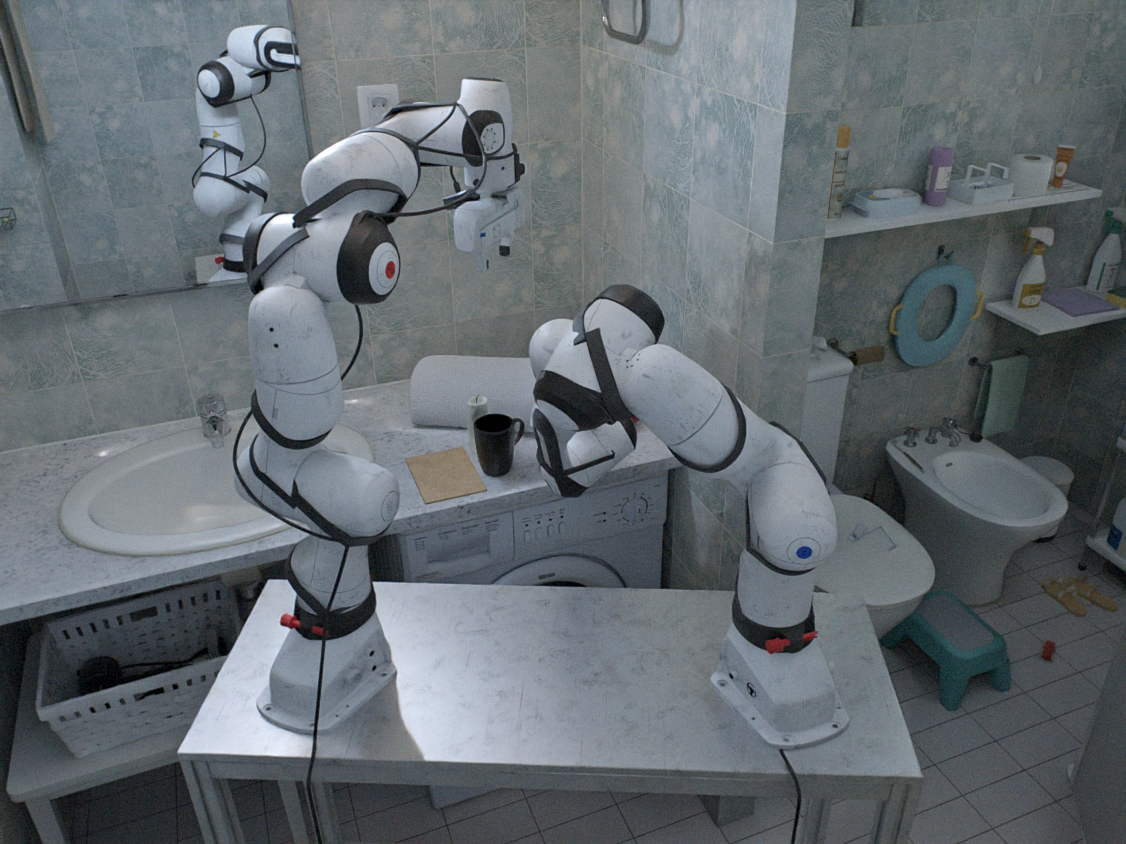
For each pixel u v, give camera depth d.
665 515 2.075
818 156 1.464
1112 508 3.205
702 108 1.635
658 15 1.720
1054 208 2.854
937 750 2.393
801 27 1.353
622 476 1.933
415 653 1.509
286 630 1.558
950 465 2.931
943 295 2.841
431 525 1.845
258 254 1.223
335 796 2.283
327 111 1.934
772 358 1.615
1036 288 2.838
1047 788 2.290
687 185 1.739
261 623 1.574
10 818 1.796
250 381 2.132
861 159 2.500
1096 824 2.093
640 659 1.493
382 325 2.193
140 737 1.855
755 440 1.224
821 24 1.364
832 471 2.733
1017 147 2.688
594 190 2.163
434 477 1.888
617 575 2.134
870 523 2.506
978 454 2.927
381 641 1.448
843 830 2.191
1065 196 2.626
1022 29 2.509
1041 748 2.397
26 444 2.005
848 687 1.438
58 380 1.971
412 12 1.911
